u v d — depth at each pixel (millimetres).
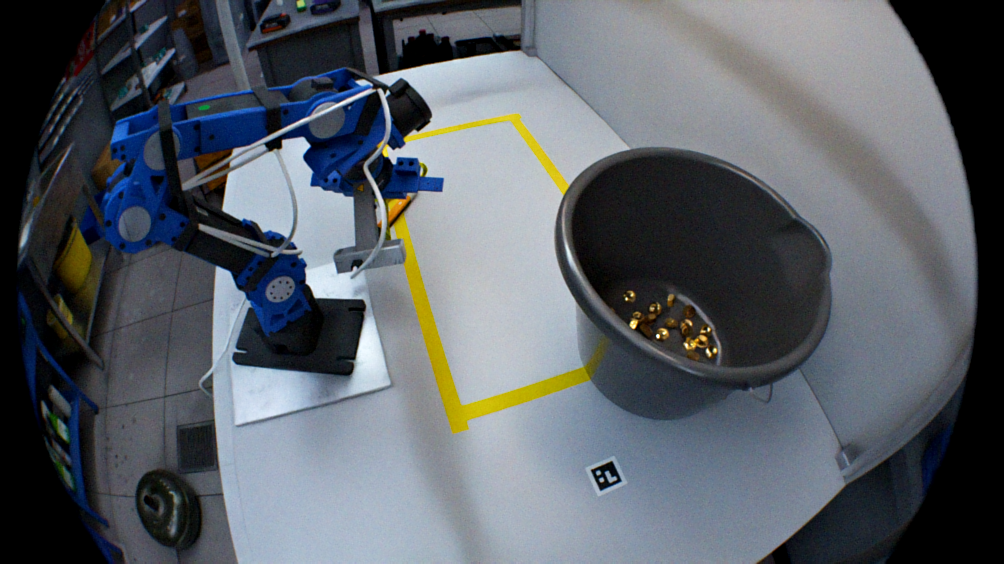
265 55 1526
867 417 471
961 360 236
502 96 1111
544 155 950
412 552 484
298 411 596
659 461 554
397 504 524
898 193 363
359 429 587
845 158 442
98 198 2128
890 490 591
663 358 382
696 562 459
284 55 1571
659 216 638
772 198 526
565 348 667
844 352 519
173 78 3580
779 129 549
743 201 565
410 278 748
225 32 884
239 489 516
